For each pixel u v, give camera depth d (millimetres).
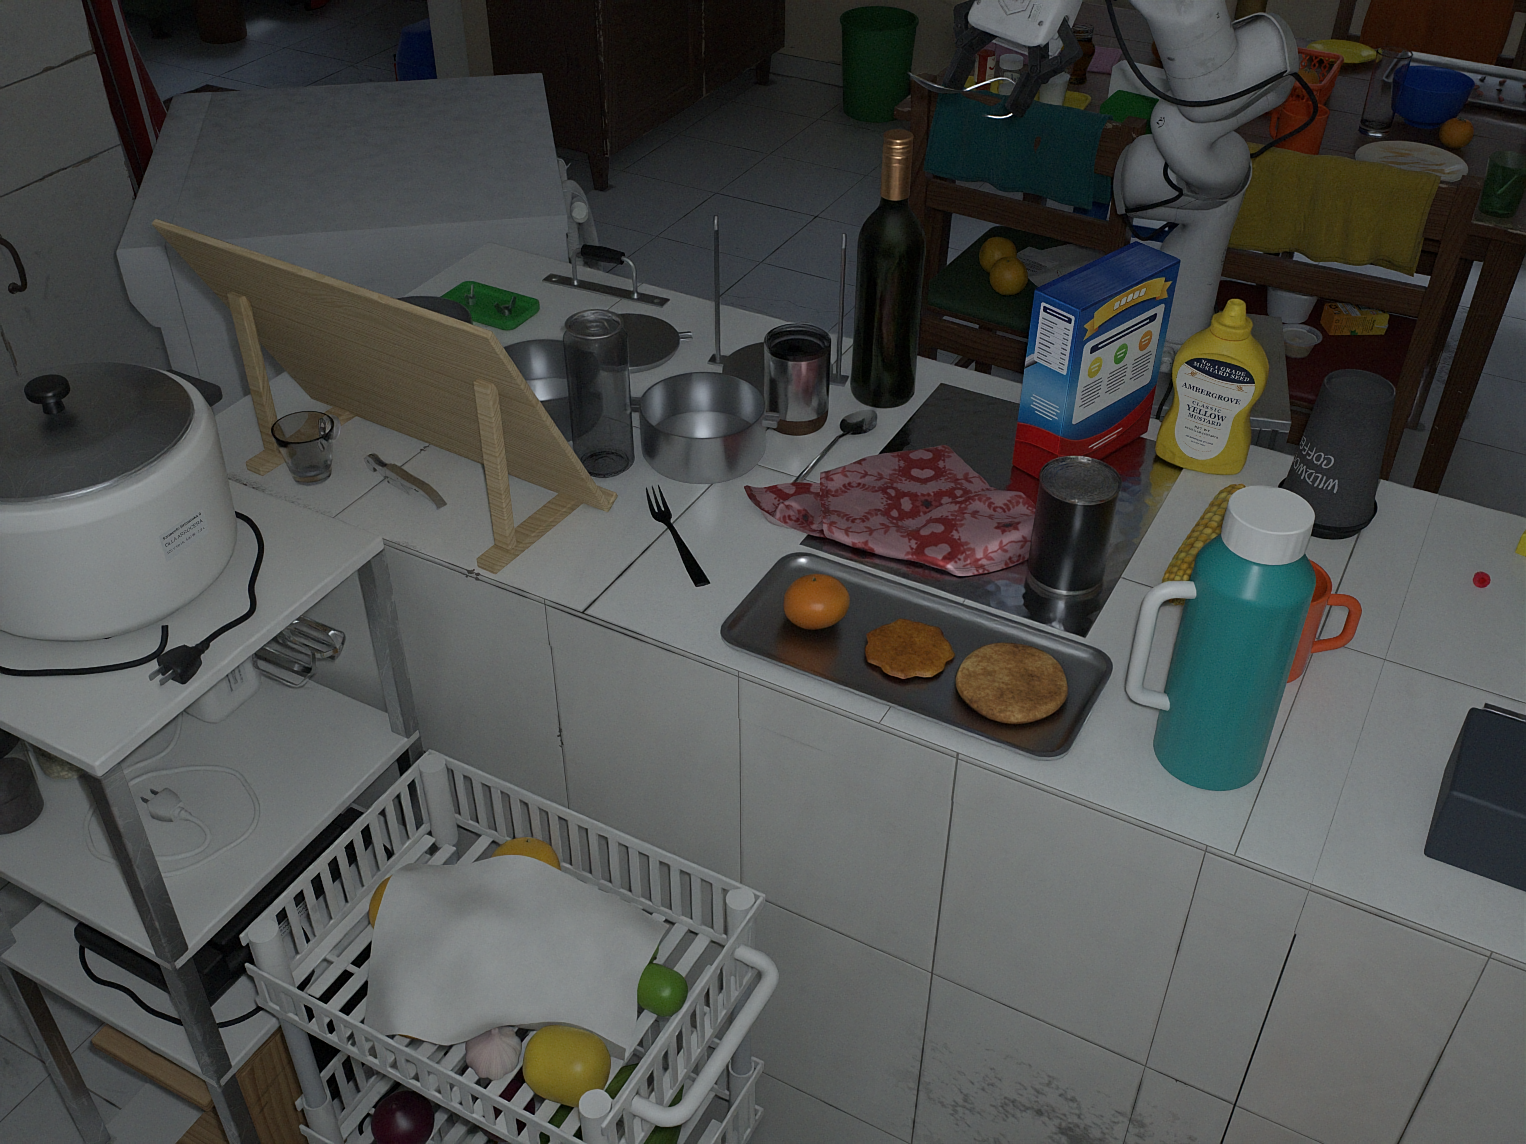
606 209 4271
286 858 1486
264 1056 1649
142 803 1535
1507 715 1194
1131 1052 1372
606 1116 1221
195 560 1326
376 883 1533
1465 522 1528
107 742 1238
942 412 1692
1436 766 1253
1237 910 1206
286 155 2372
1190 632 1162
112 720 1259
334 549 1448
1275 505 1108
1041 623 1399
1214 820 1204
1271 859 1172
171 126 2470
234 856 1480
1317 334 2762
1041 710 1284
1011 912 1347
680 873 1572
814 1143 1743
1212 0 1647
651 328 1824
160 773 1563
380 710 1648
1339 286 2431
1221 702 1169
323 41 5391
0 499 1217
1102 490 1378
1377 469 1466
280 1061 1681
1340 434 1438
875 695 1302
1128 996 1331
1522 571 1464
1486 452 3290
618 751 1506
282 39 5407
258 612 1372
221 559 1364
